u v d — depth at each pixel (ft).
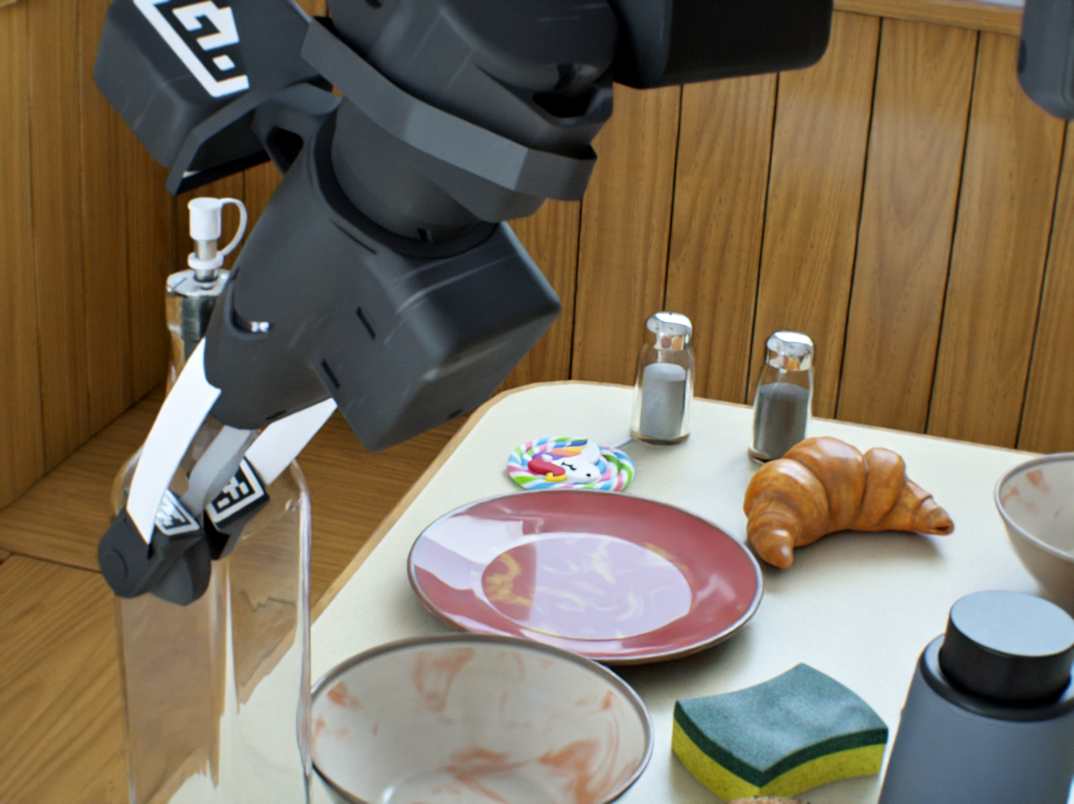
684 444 4.004
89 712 4.602
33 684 4.700
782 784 2.784
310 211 1.394
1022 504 3.503
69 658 4.831
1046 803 2.478
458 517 3.498
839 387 6.059
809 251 5.853
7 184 5.287
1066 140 5.485
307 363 1.503
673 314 3.929
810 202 5.792
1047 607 2.537
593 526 3.550
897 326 5.862
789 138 5.734
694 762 2.848
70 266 5.752
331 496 5.814
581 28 1.269
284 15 1.574
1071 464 3.569
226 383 1.548
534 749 2.781
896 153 5.654
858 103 5.629
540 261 6.129
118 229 6.030
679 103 5.800
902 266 5.783
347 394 1.471
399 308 1.383
